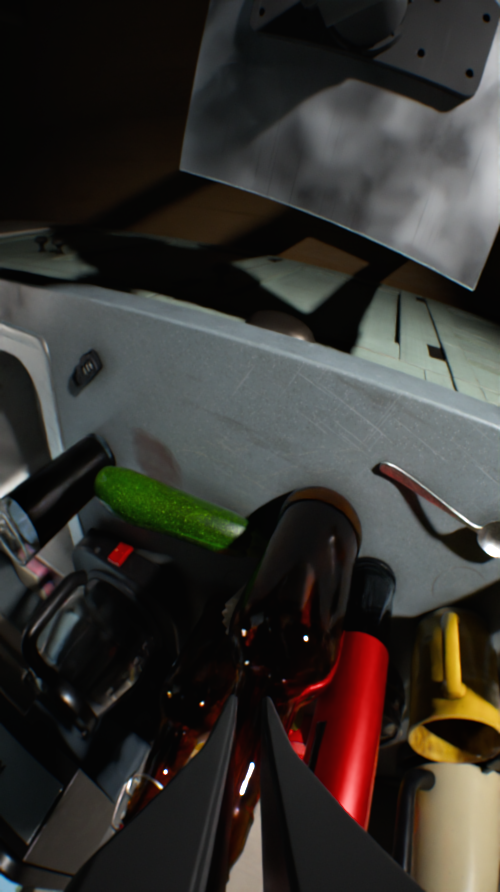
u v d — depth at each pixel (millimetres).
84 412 368
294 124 255
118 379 328
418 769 346
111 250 790
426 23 186
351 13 136
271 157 272
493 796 314
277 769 65
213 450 319
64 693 306
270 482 310
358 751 176
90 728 320
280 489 309
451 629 239
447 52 190
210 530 307
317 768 171
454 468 245
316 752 180
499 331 807
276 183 280
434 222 251
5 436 661
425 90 213
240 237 1136
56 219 1362
